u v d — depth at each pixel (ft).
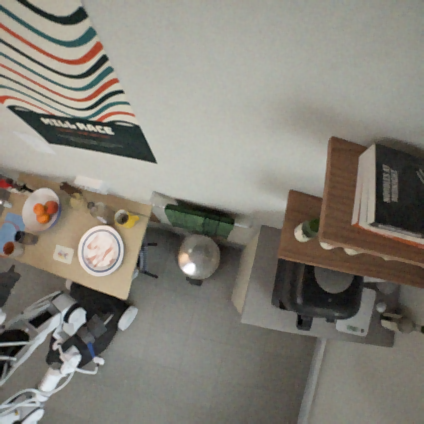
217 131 1.636
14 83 1.472
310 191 2.182
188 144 1.902
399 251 1.194
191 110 1.468
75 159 2.817
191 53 1.027
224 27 0.860
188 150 2.000
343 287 2.513
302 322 2.982
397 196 1.059
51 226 3.825
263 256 3.594
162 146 2.029
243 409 5.554
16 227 4.082
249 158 1.894
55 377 2.845
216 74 1.131
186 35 0.931
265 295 3.461
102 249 3.990
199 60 1.061
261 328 6.085
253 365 5.848
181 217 3.454
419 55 0.755
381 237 1.211
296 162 1.769
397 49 0.756
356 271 2.072
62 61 1.187
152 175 2.778
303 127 1.365
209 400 5.598
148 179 2.948
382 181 1.075
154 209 4.525
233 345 5.967
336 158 1.313
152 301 6.183
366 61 0.835
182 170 2.440
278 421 5.484
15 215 4.138
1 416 2.416
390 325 3.077
